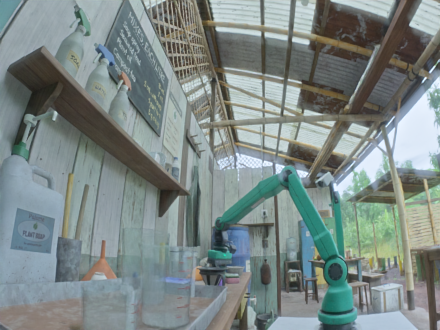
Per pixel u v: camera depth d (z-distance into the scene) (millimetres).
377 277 2799
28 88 455
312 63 2998
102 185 824
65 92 497
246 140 6069
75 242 529
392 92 2763
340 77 2986
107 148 828
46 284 318
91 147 762
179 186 1314
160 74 1410
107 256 811
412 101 2586
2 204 300
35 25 458
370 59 2253
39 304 286
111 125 672
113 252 856
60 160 597
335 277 585
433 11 1547
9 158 341
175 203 1666
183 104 1947
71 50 503
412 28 1837
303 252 5142
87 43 710
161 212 1346
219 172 3108
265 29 2607
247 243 2249
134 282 633
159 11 2560
